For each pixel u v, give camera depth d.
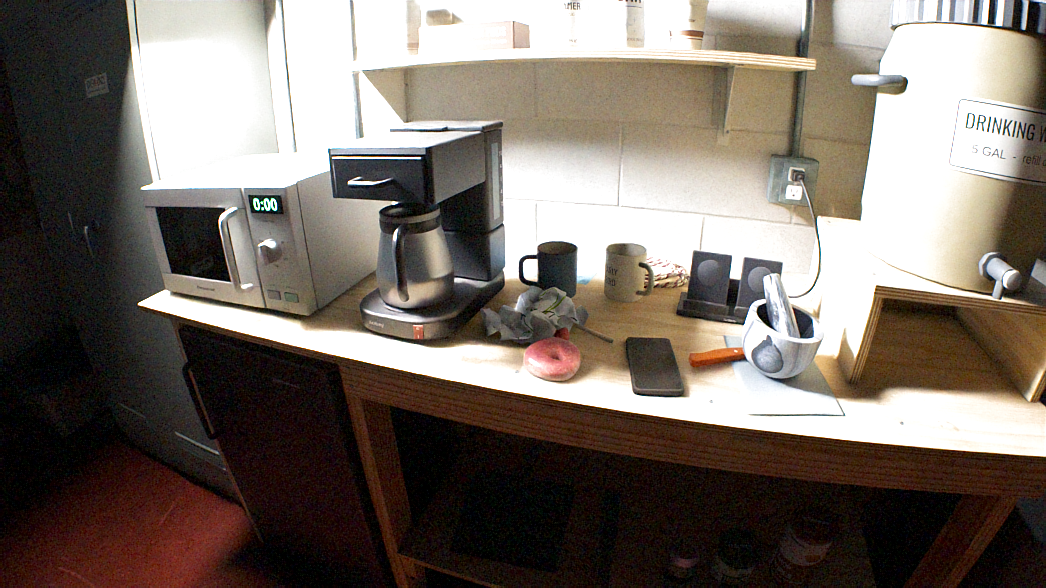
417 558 1.079
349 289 1.036
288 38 1.267
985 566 0.654
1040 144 0.442
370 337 0.844
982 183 0.498
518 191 1.226
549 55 0.852
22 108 1.169
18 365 1.898
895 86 0.585
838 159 0.940
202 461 1.488
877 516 1.220
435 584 1.295
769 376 0.681
